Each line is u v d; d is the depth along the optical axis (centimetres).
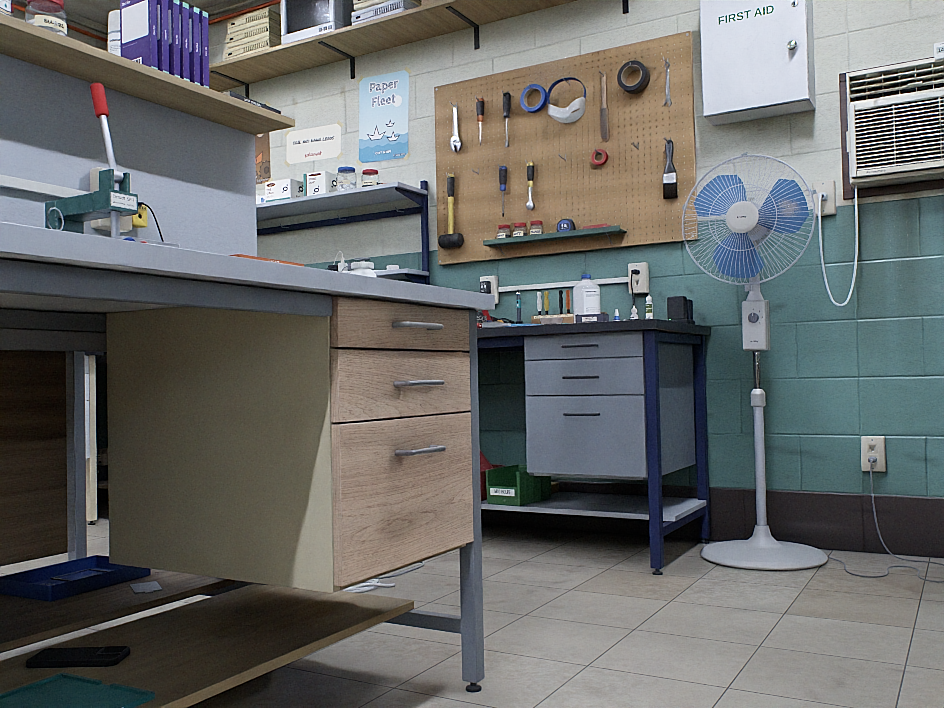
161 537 158.2
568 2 355.1
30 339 159.5
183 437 155.6
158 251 104.6
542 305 360.3
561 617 226.7
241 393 148.6
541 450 291.4
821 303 306.1
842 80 302.1
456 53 382.4
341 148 414.0
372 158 404.5
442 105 382.2
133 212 144.8
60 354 176.7
